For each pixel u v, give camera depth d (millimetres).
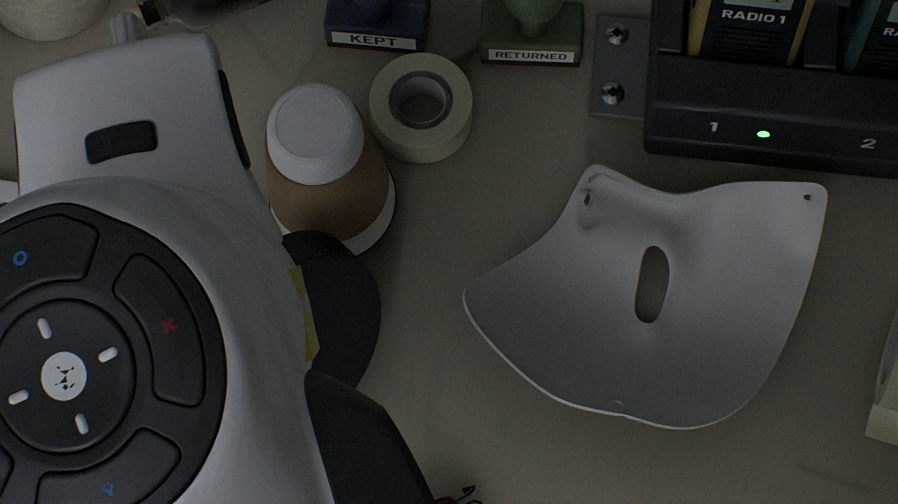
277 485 384
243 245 417
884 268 907
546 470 867
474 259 912
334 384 432
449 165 934
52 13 939
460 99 927
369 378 887
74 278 366
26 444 361
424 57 938
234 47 964
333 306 837
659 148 924
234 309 375
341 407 418
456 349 893
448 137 919
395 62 937
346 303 840
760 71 888
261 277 414
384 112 925
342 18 945
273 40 965
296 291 492
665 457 869
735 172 930
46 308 365
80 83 517
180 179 507
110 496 358
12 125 947
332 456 408
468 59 959
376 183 865
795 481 863
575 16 943
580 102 948
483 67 957
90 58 521
